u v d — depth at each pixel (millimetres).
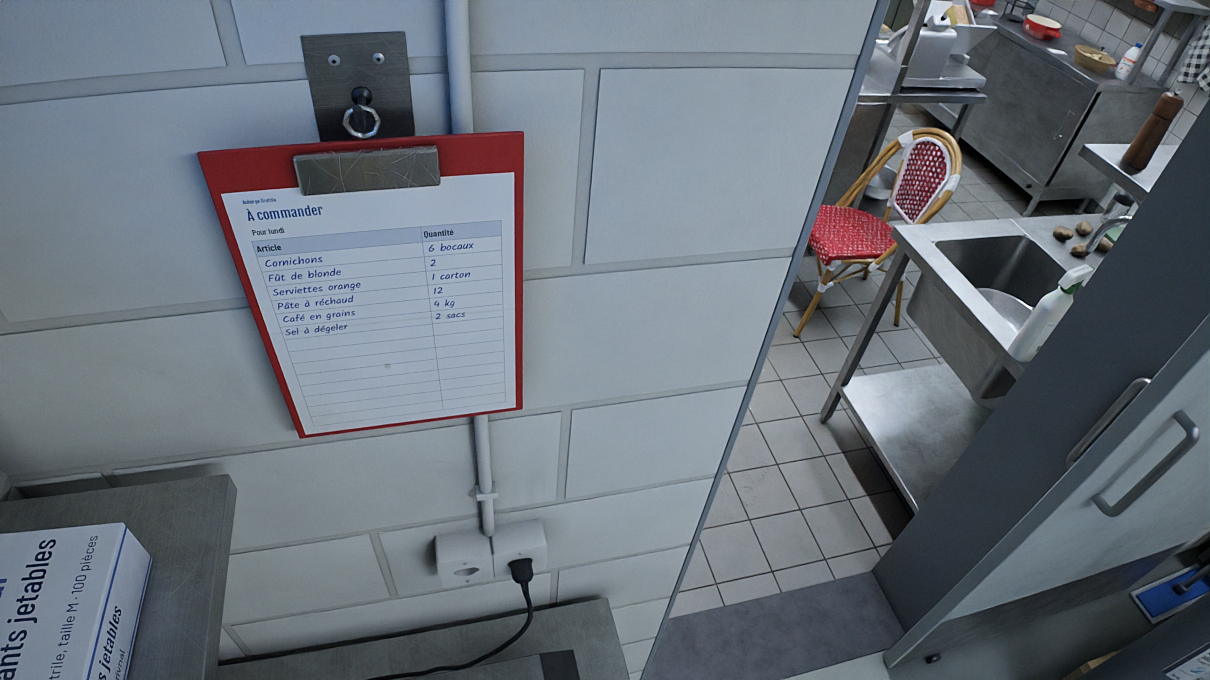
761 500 2365
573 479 881
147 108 433
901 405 2434
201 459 686
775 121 567
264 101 452
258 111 455
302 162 447
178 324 562
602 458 863
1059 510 1322
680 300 694
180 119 444
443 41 455
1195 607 1360
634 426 831
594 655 1059
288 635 1004
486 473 798
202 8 400
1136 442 1174
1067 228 2090
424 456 772
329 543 852
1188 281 1106
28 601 473
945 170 2605
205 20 405
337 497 787
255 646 1007
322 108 465
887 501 2401
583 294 655
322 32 430
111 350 562
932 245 2000
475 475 822
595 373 742
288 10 415
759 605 2078
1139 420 1118
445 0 426
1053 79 3598
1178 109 1254
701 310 712
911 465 2237
